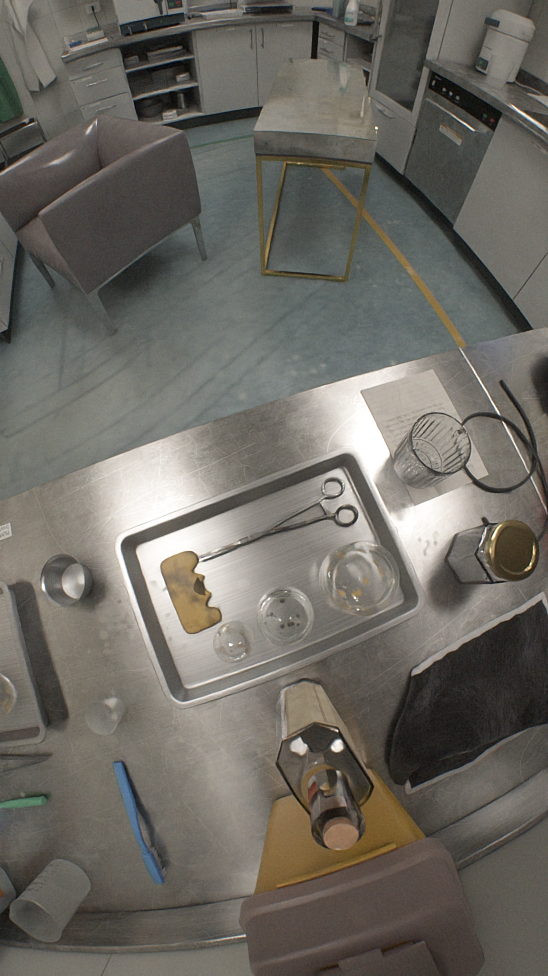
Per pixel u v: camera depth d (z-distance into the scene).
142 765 0.350
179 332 1.600
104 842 0.310
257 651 0.397
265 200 1.925
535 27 0.877
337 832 0.155
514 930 0.148
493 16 0.836
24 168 1.088
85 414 1.474
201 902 0.287
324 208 1.904
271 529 0.433
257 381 1.521
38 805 0.311
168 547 0.432
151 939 0.224
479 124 1.194
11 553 0.424
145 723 0.367
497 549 0.331
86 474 0.459
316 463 0.433
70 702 0.370
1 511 0.441
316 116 1.030
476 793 0.336
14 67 1.480
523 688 0.357
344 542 0.436
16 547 0.427
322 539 0.437
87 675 0.382
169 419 1.467
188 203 1.361
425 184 1.771
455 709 0.350
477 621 0.407
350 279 1.712
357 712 0.376
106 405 1.487
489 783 0.339
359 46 1.592
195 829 0.325
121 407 1.484
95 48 1.381
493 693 0.355
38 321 1.644
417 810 0.333
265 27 1.600
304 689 0.343
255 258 1.752
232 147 2.170
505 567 0.325
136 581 0.401
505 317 1.673
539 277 1.346
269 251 1.770
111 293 1.687
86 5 1.273
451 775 0.346
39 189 1.186
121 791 0.329
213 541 0.435
